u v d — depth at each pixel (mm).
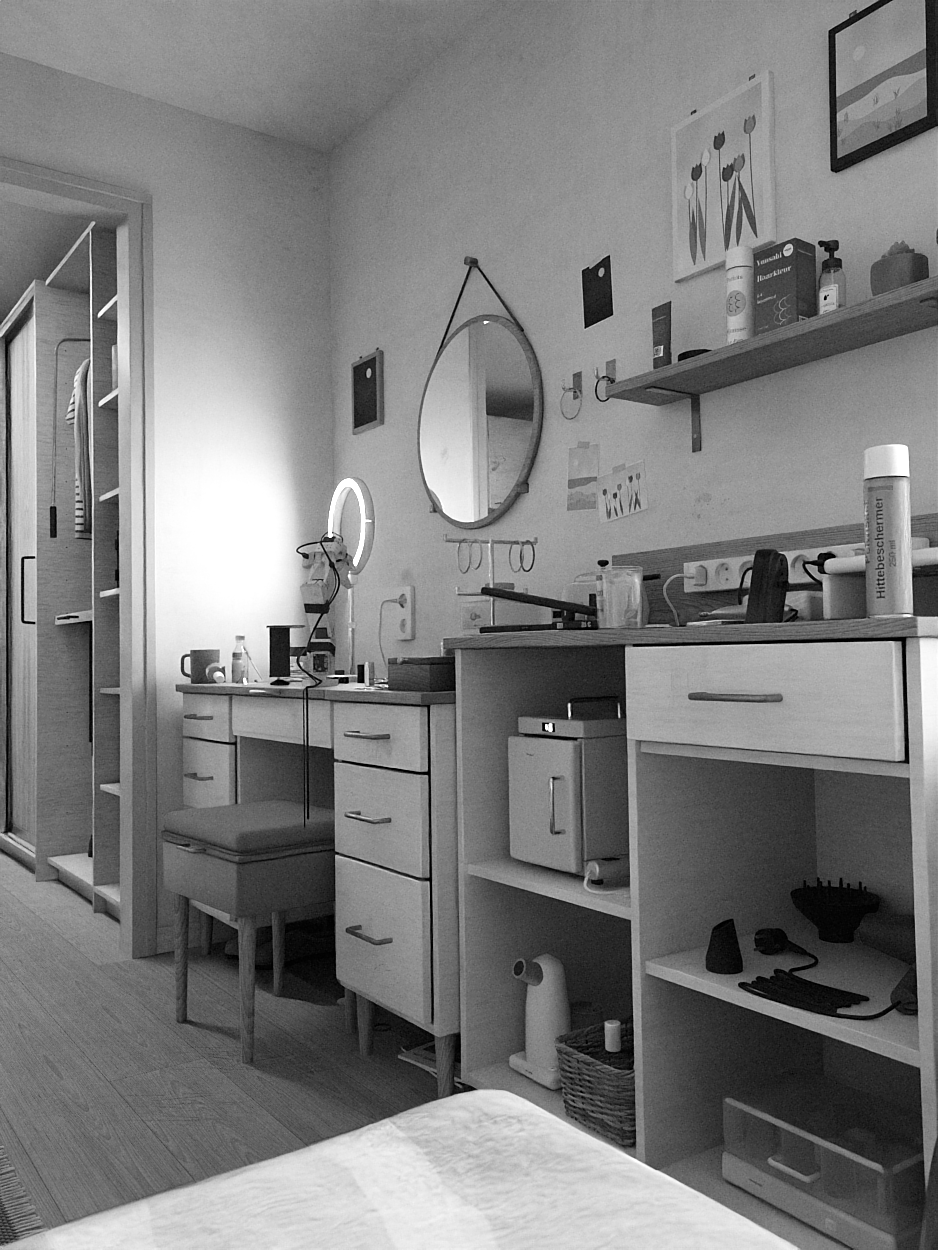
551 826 1707
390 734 1963
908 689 1152
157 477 2965
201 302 3060
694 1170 1497
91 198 2881
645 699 1460
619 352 2207
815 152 1806
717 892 1594
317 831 2205
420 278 2866
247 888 2098
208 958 2861
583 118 2309
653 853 1518
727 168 1946
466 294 2681
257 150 3182
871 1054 1652
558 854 1738
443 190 2773
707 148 1987
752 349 1727
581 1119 1642
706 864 1582
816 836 1736
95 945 3017
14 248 4060
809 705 1235
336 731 2144
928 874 1134
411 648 2893
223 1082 2023
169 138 3024
